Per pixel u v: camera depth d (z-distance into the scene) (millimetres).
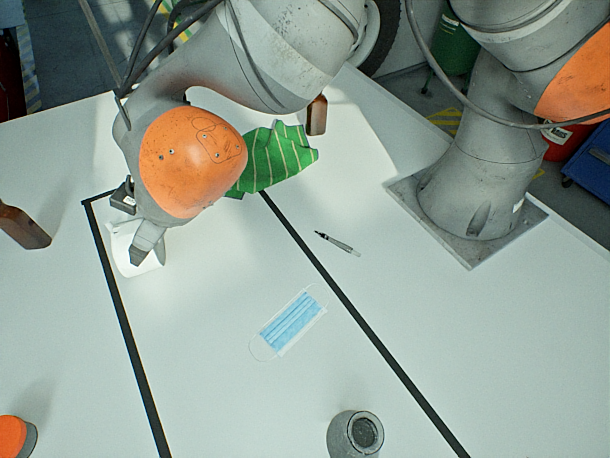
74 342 640
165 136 379
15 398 581
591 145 1771
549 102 496
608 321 670
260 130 1013
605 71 437
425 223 793
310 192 875
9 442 502
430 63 371
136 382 598
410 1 328
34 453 534
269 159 945
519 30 392
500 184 669
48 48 3075
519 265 746
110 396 584
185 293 702
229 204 849
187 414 568
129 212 553
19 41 3152
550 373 610
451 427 559
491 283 719
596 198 2000
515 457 534
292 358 624
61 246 770
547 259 756
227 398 583
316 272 733
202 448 539
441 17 2312
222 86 339
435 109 2534
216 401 580
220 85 339
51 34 3243
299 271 734
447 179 740
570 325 664
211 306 685
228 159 396
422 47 359
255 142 988
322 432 553
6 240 780
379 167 933
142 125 395
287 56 307
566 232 802
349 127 1040
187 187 390
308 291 706
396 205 850
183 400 581
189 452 536
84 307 682
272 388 593
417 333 653
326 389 592
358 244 778
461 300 695
